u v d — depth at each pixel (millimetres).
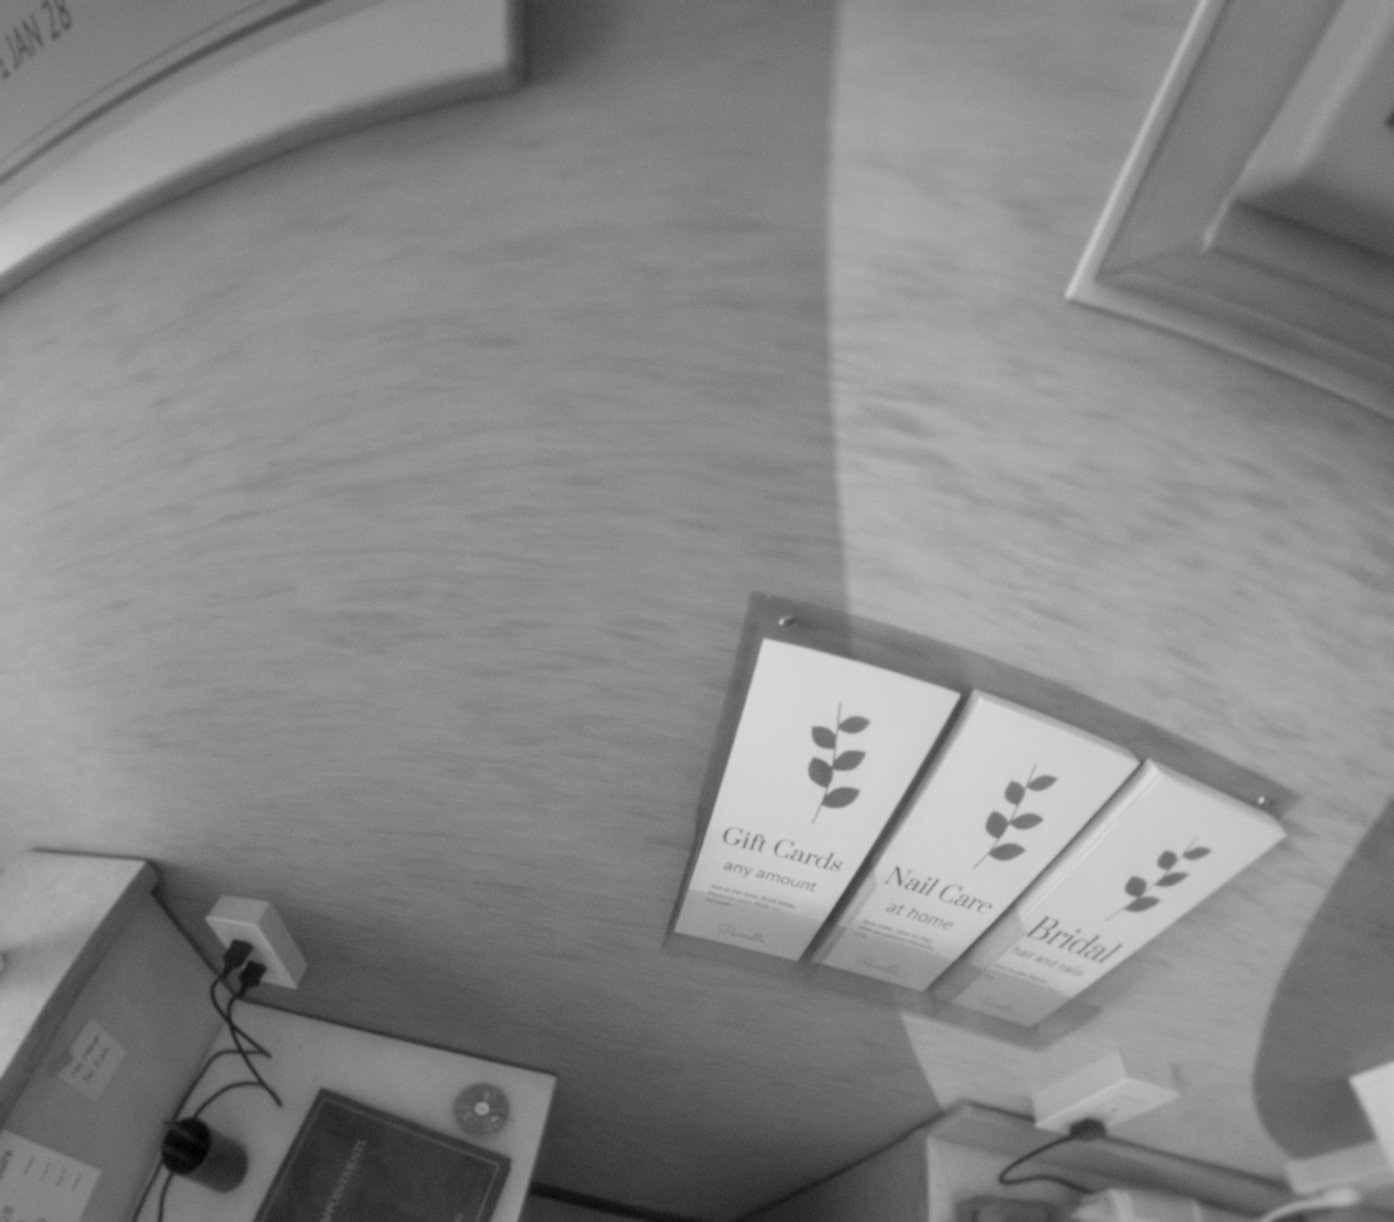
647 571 191
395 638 250
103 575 229
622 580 197
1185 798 150
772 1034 478
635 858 350
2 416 145
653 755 277
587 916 416
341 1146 625
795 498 145
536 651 241
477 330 119
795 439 127
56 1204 489
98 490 183
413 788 347
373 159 75
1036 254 58
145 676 297
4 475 172
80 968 443
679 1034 527
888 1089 495
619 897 387
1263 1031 235
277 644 264
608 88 56
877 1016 405
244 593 236
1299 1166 321
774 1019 457
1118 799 175
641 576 193
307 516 195
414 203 85
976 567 138
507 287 105
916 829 238
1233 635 105
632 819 322
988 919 264
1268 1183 360
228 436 161
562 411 140
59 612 254
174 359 131
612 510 171
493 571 208
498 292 107
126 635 268
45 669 298
